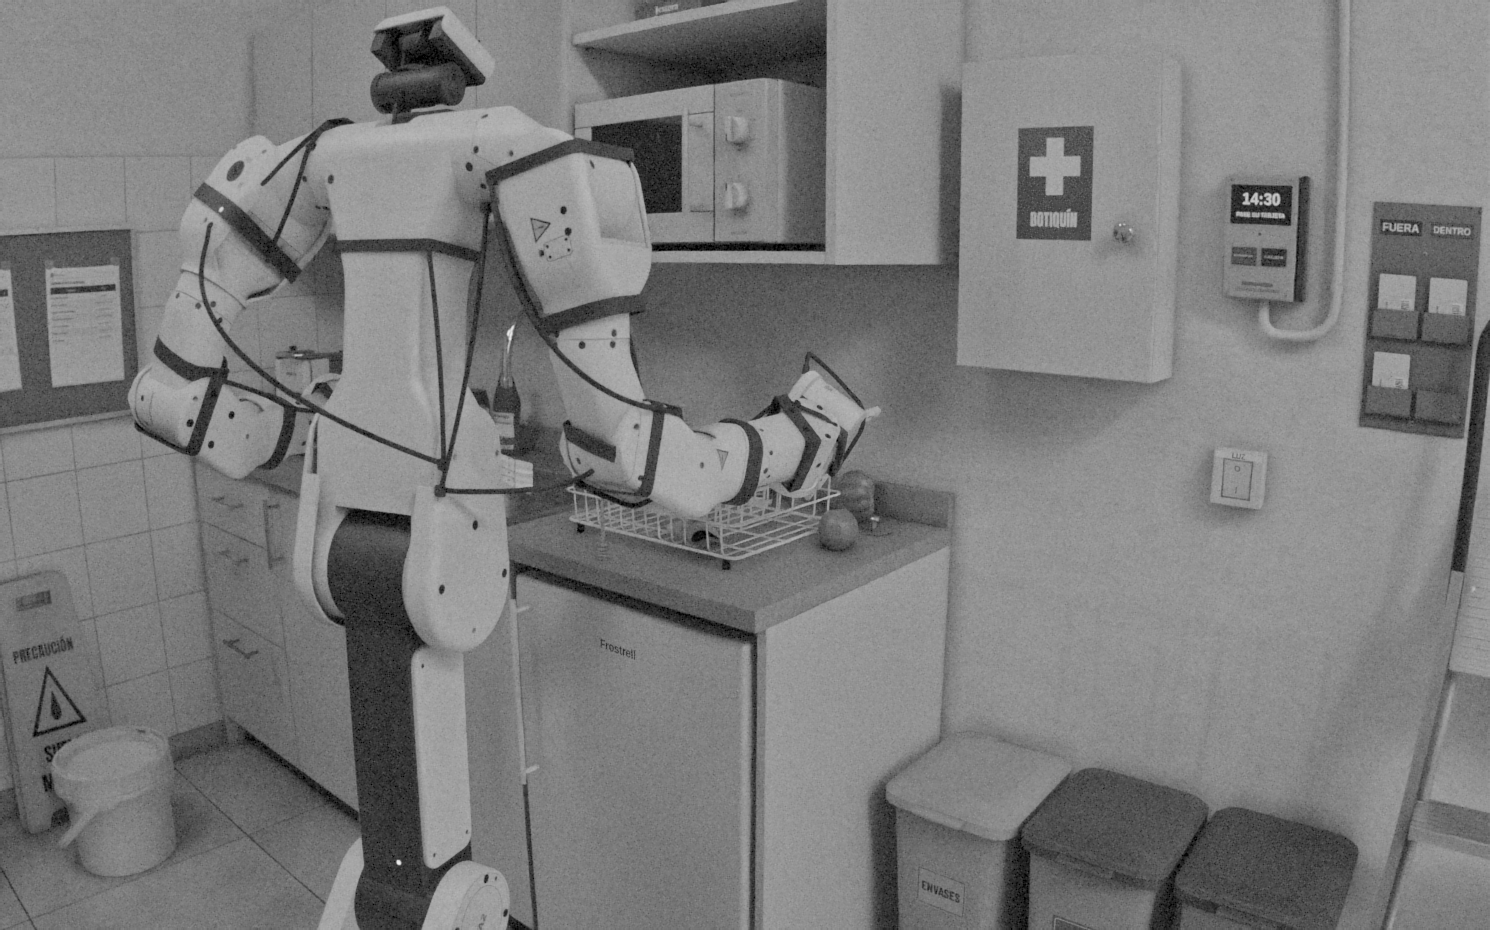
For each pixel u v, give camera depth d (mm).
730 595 1555
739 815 1597
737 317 2208
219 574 2825
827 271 2044
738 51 1923
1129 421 1696
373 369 1135
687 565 1703
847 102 1510
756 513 2040
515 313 2681
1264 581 1583
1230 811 1614
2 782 2463
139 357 2657
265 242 1195
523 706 1921
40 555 2510
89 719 2555
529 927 2050
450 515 1113
